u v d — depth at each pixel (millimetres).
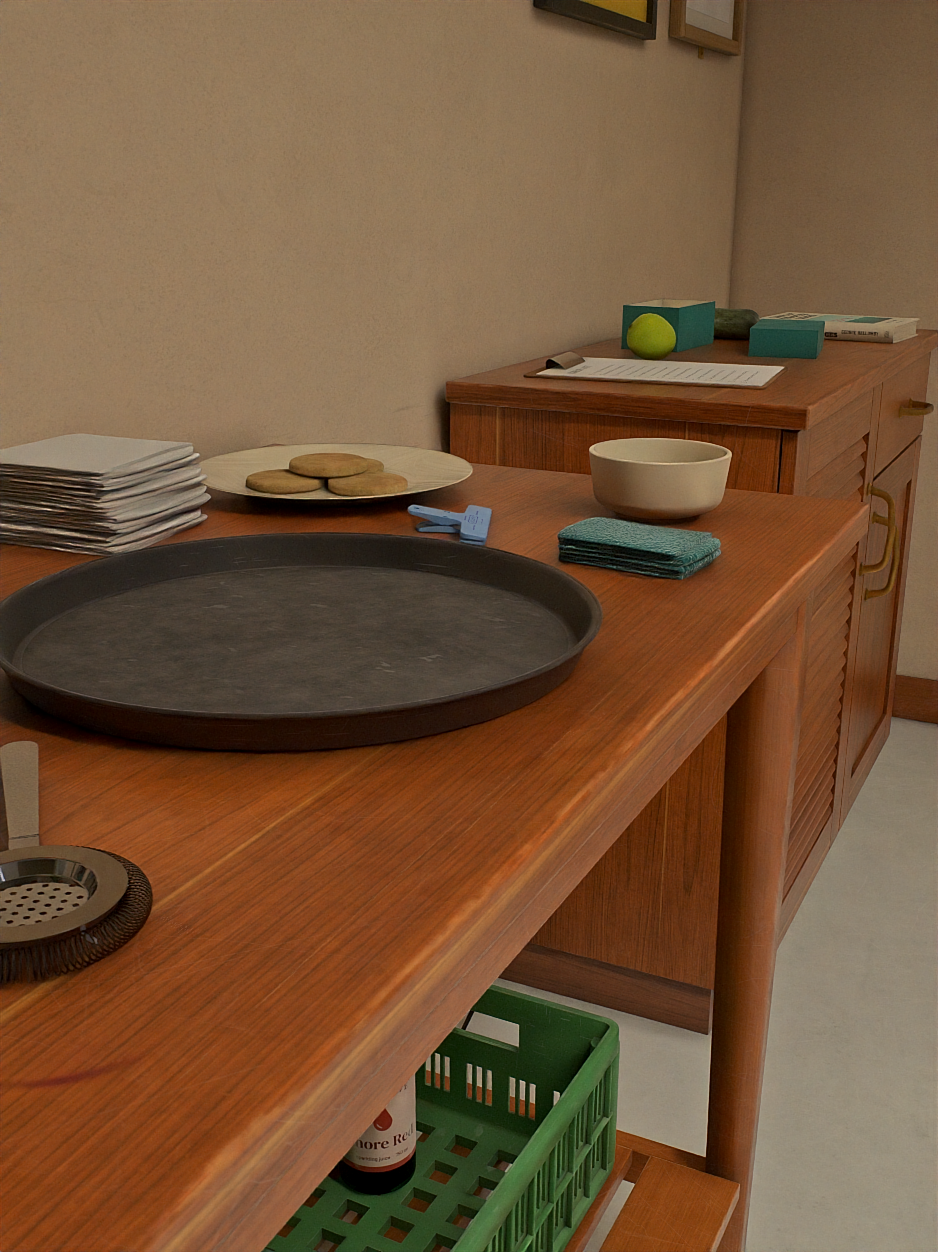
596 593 894
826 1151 1648
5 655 733
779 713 1162
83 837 552
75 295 1154
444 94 1680
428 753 637
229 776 611
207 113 1277
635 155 2304
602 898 1876
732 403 1591
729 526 1077
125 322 1215
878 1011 1932
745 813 1204
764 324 2084
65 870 501
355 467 1181
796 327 2040
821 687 1982
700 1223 1256
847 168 2756
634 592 897
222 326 1343
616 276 2303
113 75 1158
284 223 1413
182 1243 355
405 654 760
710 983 1837
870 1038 1870
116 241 1190
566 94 2011
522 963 1980
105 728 649
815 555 994
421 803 585
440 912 496
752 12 2753
